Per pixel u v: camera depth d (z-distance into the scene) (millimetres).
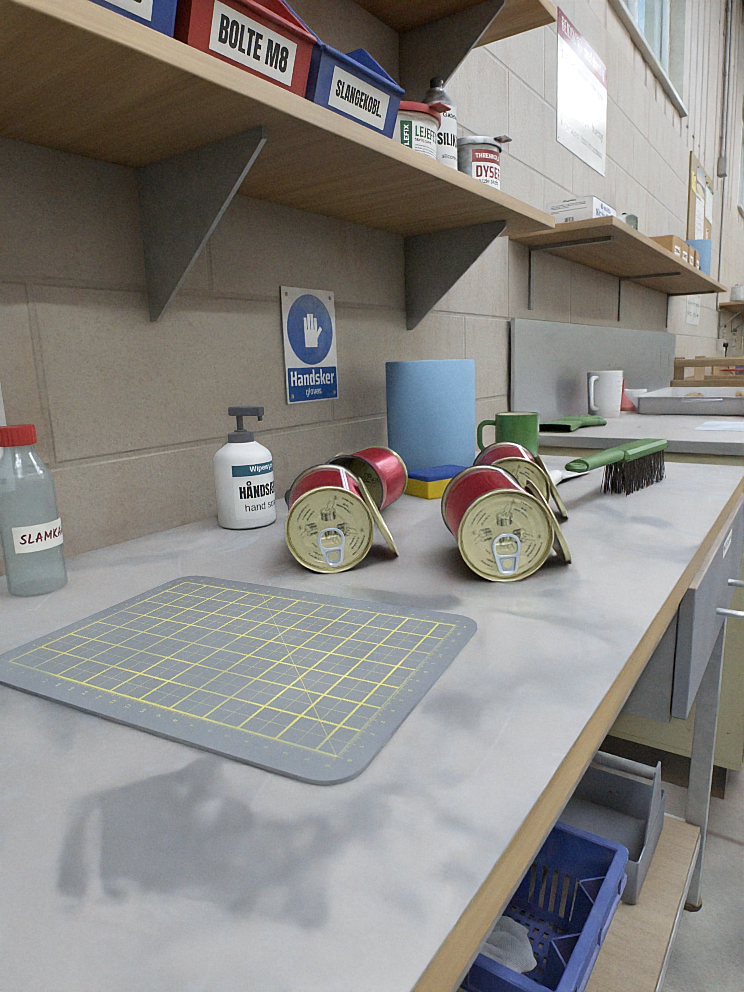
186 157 698
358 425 1161
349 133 681
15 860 262
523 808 284
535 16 1106
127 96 547
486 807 285
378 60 1114
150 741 346
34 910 236
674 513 796
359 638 461
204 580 600
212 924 229
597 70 2073
